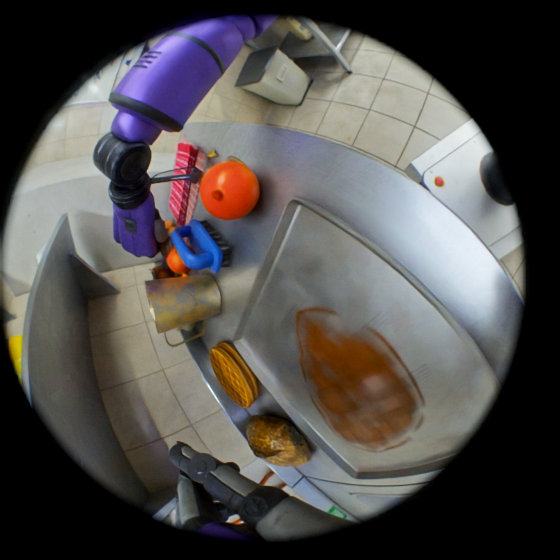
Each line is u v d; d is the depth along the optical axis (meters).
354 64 0.453
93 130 0.468
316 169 0.155
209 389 0.472
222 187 0.172
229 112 0.952
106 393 0.310
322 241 0.169
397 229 0.113
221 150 0.269
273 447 0.233
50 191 0.234
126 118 0.120
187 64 0.090
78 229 0.402
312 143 0.147
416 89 0.303
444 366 0.086
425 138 0.436
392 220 0.115
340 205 0.147
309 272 0.189
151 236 0.344
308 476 0.284
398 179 0.100
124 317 0.518
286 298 0.224
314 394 0.217
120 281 0.613
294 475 0.300
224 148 0.261
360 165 0.121
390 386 0.130
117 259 0.613
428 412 0.091
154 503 0.101
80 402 0.172
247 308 0.272
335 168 0.139
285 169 0.183
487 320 0.056
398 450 0.109
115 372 0.371
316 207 0.147
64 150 0.397
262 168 0.208
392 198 0.109
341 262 0.158
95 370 0.336
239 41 0.088
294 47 0.478
